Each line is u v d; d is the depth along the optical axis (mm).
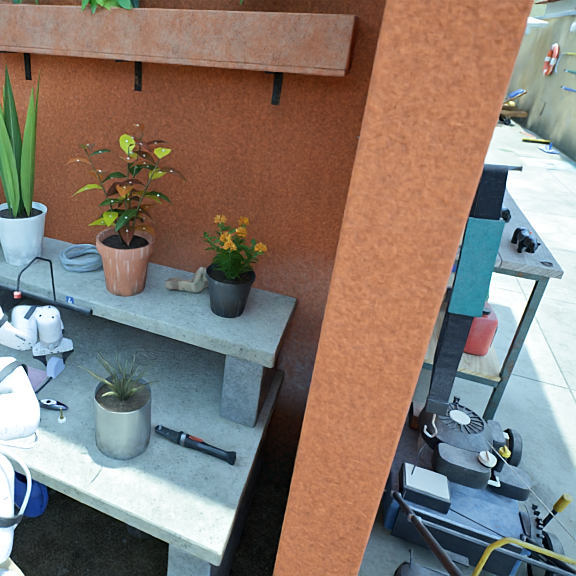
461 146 587
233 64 1350
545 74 10144
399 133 609
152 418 1553
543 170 7298
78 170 1869
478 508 1715
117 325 2026
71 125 1809
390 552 1772
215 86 1532
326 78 1391
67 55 1557
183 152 1659
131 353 1857
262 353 1391
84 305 1617
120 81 1662
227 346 1434
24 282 1700
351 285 706
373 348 727
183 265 1824
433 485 1714
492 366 2320
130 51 1462
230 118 1549
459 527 1637
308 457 849
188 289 1658
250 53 1321
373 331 717
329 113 1421
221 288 1484
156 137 1681
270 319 1543
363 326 721
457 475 1731
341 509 860
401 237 653
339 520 871
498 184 821
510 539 877
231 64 1352
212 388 1695
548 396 2598
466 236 852
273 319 1543
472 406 2501
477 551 1642
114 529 1807
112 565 1686
